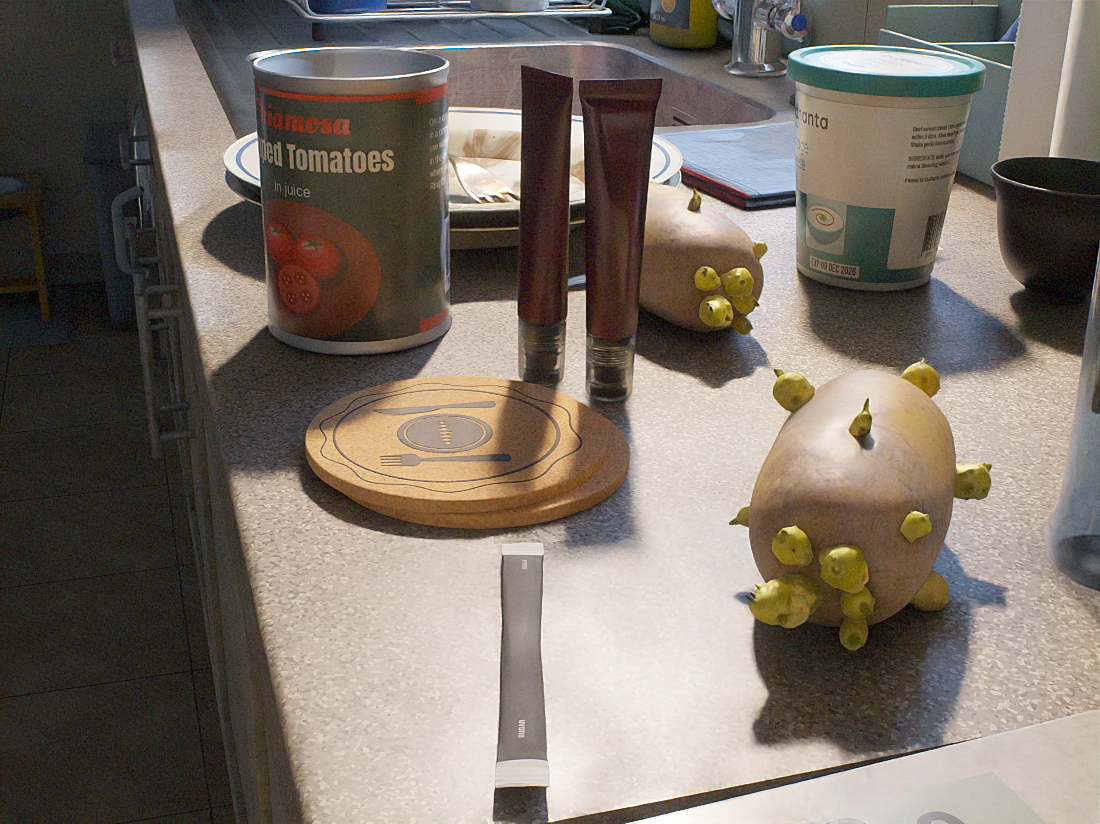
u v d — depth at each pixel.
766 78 1.141
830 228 0.623
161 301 2.480
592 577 0.387
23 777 1.700
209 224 0.711
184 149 0.870
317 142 0.509
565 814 0.295
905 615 0.372
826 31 1.230
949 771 0.282
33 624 2.023
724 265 0.547
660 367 0.537
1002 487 0.445
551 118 0.474
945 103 0.591
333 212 0.518
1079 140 0.667
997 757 0.286
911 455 0.358
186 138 0.899
